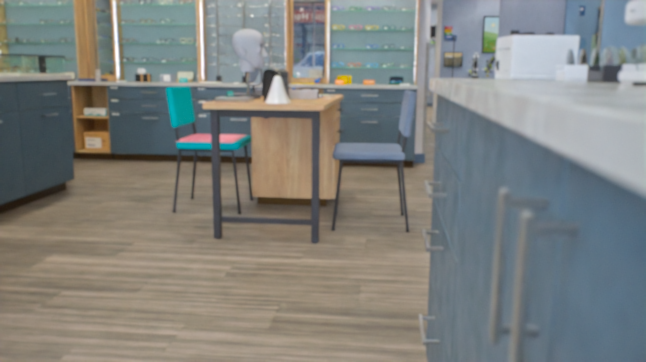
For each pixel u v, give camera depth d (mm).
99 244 3179
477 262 860
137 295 2471
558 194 468
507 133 672
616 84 980
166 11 6068
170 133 5907
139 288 2550
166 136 5917
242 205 4121
